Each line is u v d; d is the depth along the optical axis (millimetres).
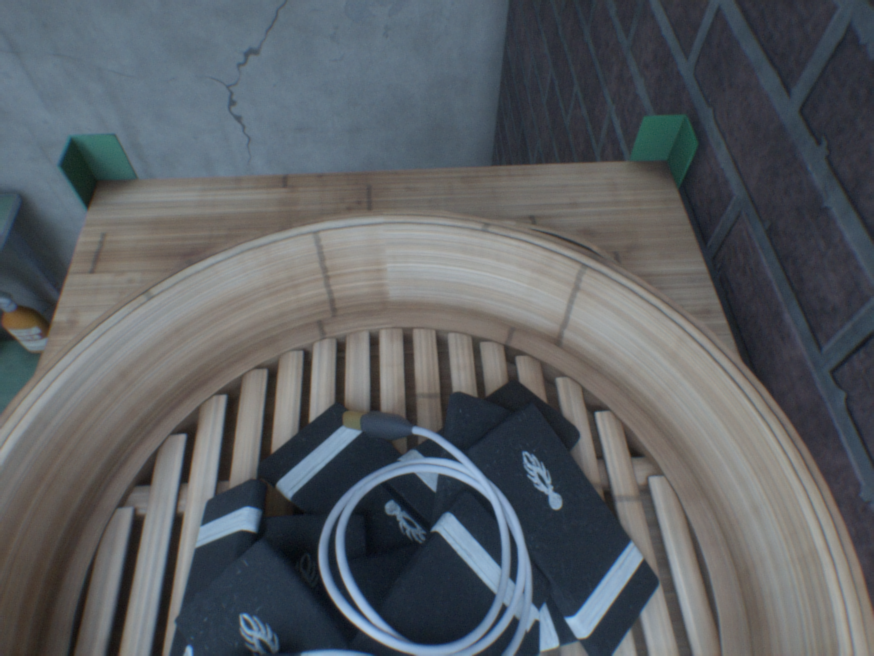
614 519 303
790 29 346
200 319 332
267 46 1237
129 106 1330
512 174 485
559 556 277
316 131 1414
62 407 284
